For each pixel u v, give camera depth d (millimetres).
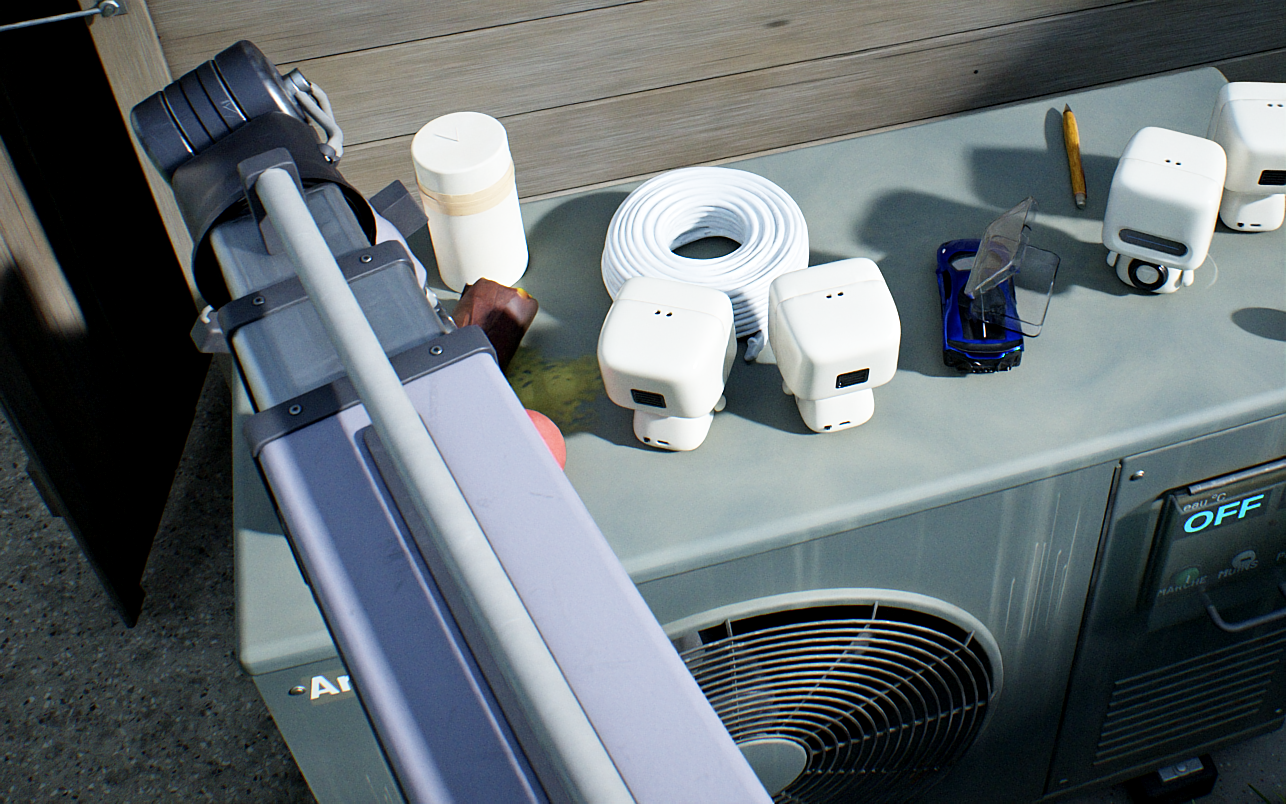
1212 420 1141
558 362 1180
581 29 1538
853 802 1343
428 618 468
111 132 1782
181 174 673
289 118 699
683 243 1274
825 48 1652
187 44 1407
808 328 1038
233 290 609
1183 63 1839
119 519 1747
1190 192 1148
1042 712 1384
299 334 575
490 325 1140
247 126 684
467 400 539
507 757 432
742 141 1700
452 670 454
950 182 1349
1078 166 1349
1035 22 1723
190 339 2008
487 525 497
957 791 1440
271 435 523
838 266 1085
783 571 1099
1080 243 1287
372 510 501
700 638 1271
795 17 1612
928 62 1710
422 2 1459
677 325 1039
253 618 995
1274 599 1384
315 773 1088
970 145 1389
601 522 1061
